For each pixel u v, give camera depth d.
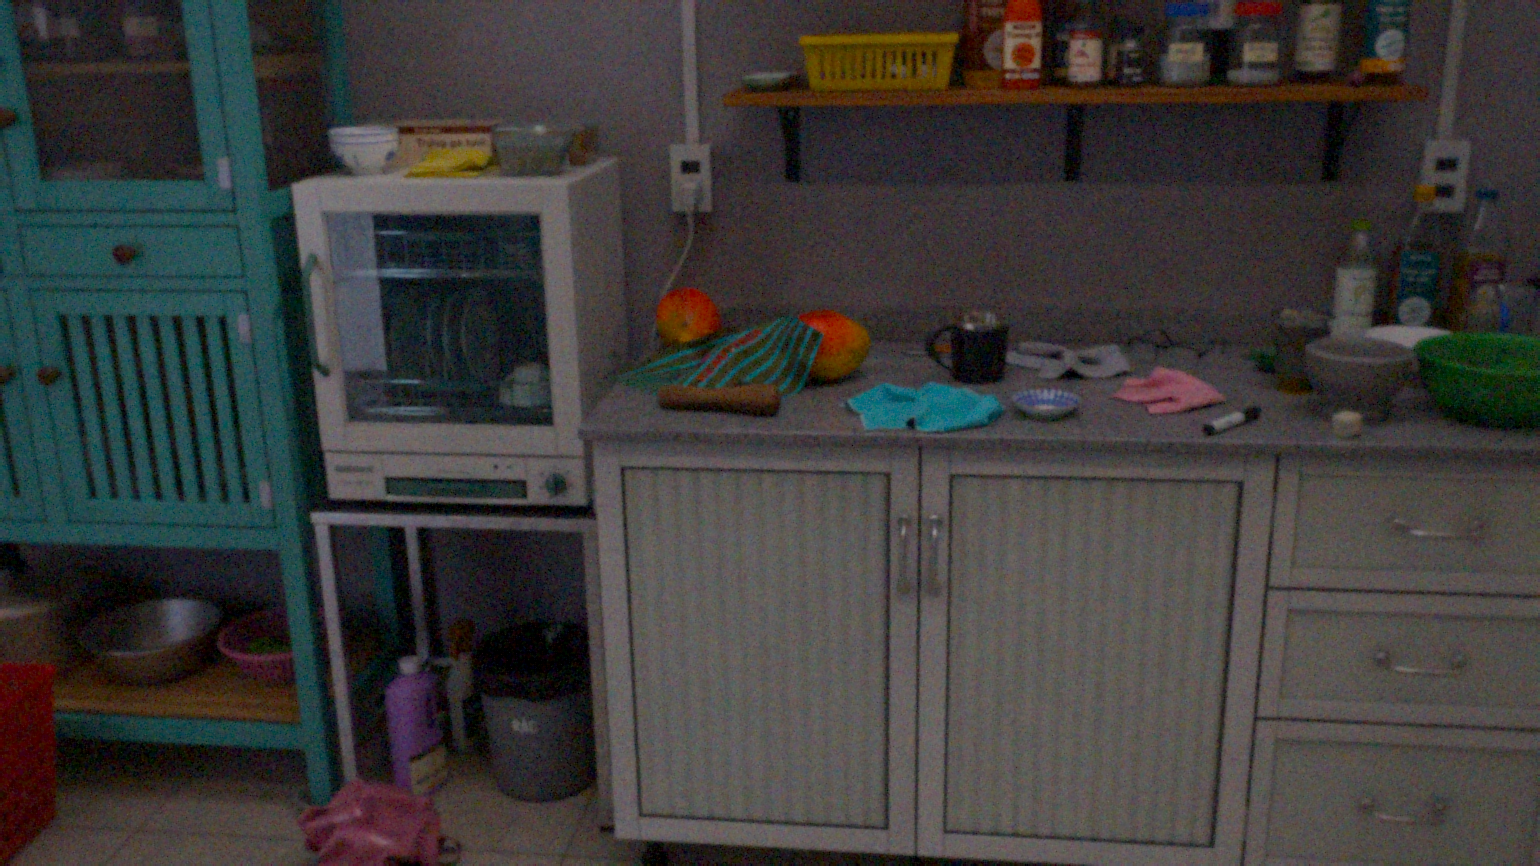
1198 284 2.604
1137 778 2.275
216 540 2.537
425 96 2.683
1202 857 2.291
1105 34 2.499
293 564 2.529
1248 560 2.139
